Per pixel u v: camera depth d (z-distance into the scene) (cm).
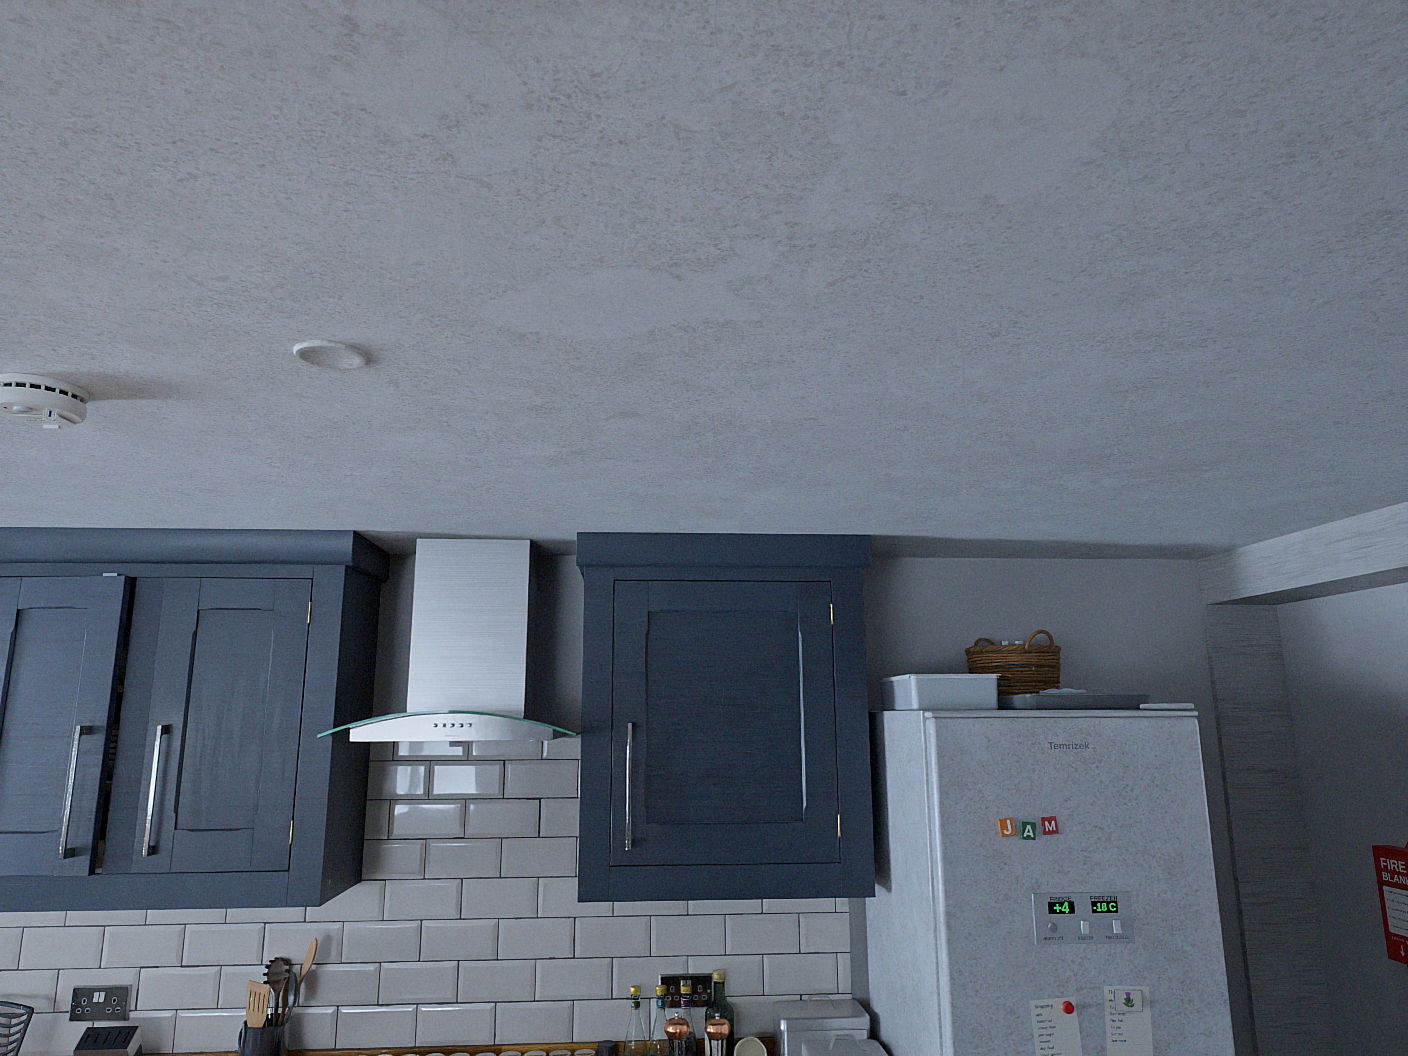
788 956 249.2
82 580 222.7
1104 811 194.3
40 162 77.5
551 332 112.3
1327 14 61.6
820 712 230.7
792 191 82.2
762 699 231.4
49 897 210.8
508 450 162.2
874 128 73.4
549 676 261.0
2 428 148.7
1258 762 267.3
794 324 110.3
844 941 250.8
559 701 259.8
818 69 66.7
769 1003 246.4
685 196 83.0
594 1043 241.3
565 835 251.8
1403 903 225.0
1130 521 224.4
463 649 236.8
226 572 228.2
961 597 273.5
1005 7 60.9
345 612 231.0
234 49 64.5
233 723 221.1
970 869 190.1
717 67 66.4
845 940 250.9
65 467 172.1
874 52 65.0
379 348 117.0
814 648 233.9
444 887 247.0
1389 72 67.3
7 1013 234.4
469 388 131.4
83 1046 220.9
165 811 214.7
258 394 133.5
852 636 235.2
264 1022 235.1
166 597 224.3
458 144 75.3
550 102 70.2
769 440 156.9
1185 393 134.6
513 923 246.3
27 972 236.5
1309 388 132.8
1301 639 266.8
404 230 88.6
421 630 237.0
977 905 188.7
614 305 105.0
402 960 242.9
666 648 232.4
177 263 94.8
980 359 121.4
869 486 188.9
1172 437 156.1
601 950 246.3
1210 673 273.6
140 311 106.0
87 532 226.0
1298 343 116.6
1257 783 266.0
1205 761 268.3
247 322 109.1
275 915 242.8
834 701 232.6
